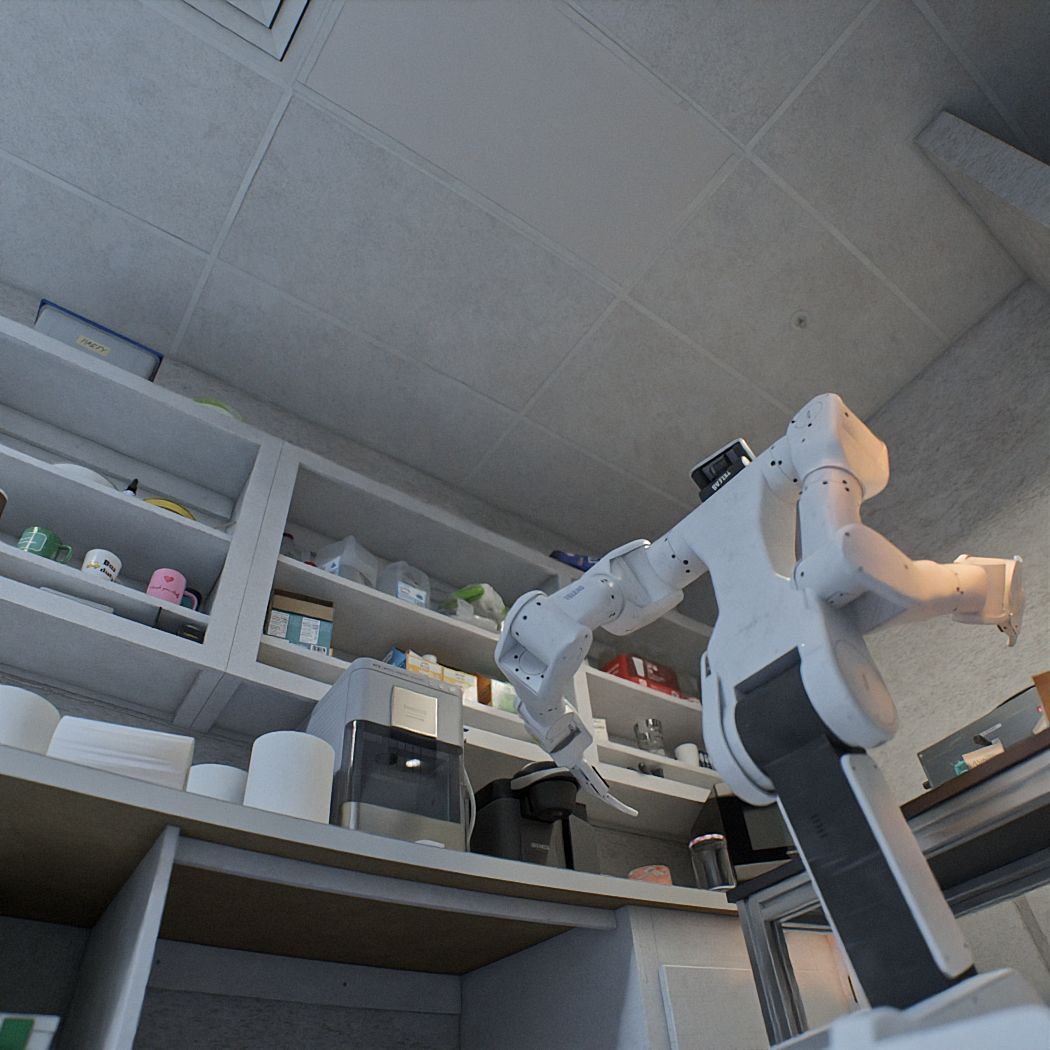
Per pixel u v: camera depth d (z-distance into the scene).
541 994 1.419
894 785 2.219
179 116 1.900
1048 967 1.221
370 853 1.065
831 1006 1.436
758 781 0.933
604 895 1.281
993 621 1.022
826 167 2.149
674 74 1.936
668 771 2.270
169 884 1.121
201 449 2.056
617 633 1.312
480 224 2.223
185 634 1.541
